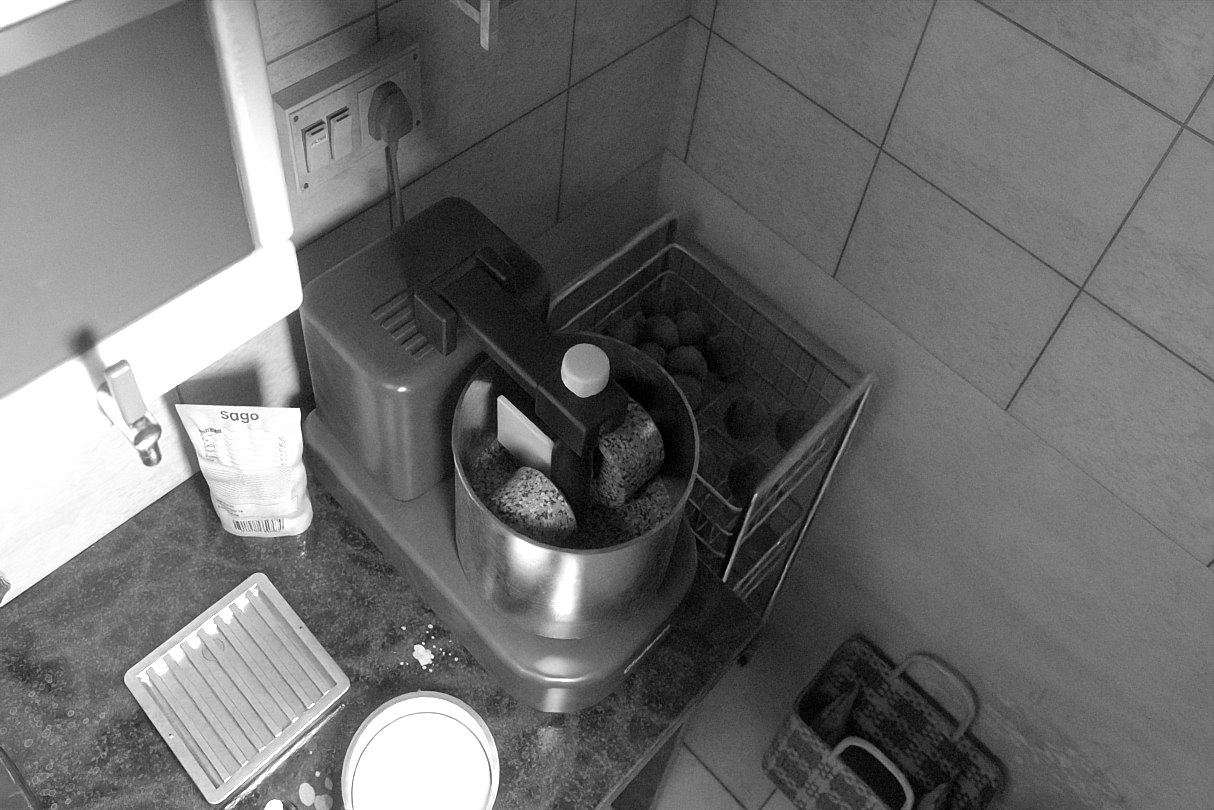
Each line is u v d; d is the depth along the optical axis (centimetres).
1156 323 117.0
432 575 106.9
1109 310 120.4
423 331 98.7
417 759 100.2
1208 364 114.9
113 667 106.4
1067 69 110.1
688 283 160.7
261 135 72.5
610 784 104.9
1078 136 112.9
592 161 147.8
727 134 151.3
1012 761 176.4
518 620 100.9
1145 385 121.8
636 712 109.6
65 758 100.8
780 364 169.6
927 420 151.7
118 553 113.7
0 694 103.6
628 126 149.8
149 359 76.6
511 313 96.4
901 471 161.1
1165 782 152.5
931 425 151.6
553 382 91.5
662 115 155.5
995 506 150.2
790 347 165.7
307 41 96.6
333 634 110.9
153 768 101.1
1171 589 134.7
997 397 138.8
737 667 205.9
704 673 112.9
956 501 155.5
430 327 97.1
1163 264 113.0
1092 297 121.2
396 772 99.3
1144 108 106.3
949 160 126.2
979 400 142.6
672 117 158.0
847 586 186.2
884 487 165.8
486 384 102.4
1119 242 115.4
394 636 111.6
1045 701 162.9
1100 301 120.7
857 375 157.7
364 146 106.1
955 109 122.2
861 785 169.8
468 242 107.6
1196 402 118.1
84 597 110.4
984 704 174.2
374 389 97.3
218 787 100.3
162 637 108.7
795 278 157.2
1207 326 112.8
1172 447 123.2
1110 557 139.4
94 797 99.0
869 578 180.3
